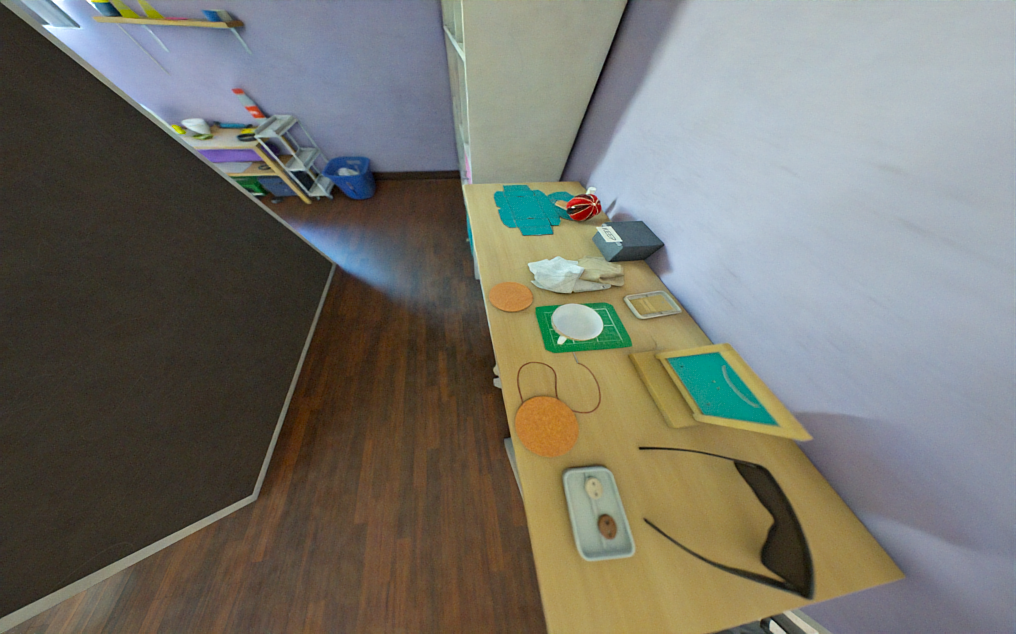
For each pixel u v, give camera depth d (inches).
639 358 15.60
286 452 33.35
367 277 54.56
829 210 10.97
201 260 27.84
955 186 8.14
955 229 8.24
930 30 8.17
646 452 12.76
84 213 19.63
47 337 17.11
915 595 10.16
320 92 57.60
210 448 26.01
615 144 24.37
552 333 17.03
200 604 24.89
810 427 12.71
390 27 48.75
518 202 28.11
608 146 25.48
